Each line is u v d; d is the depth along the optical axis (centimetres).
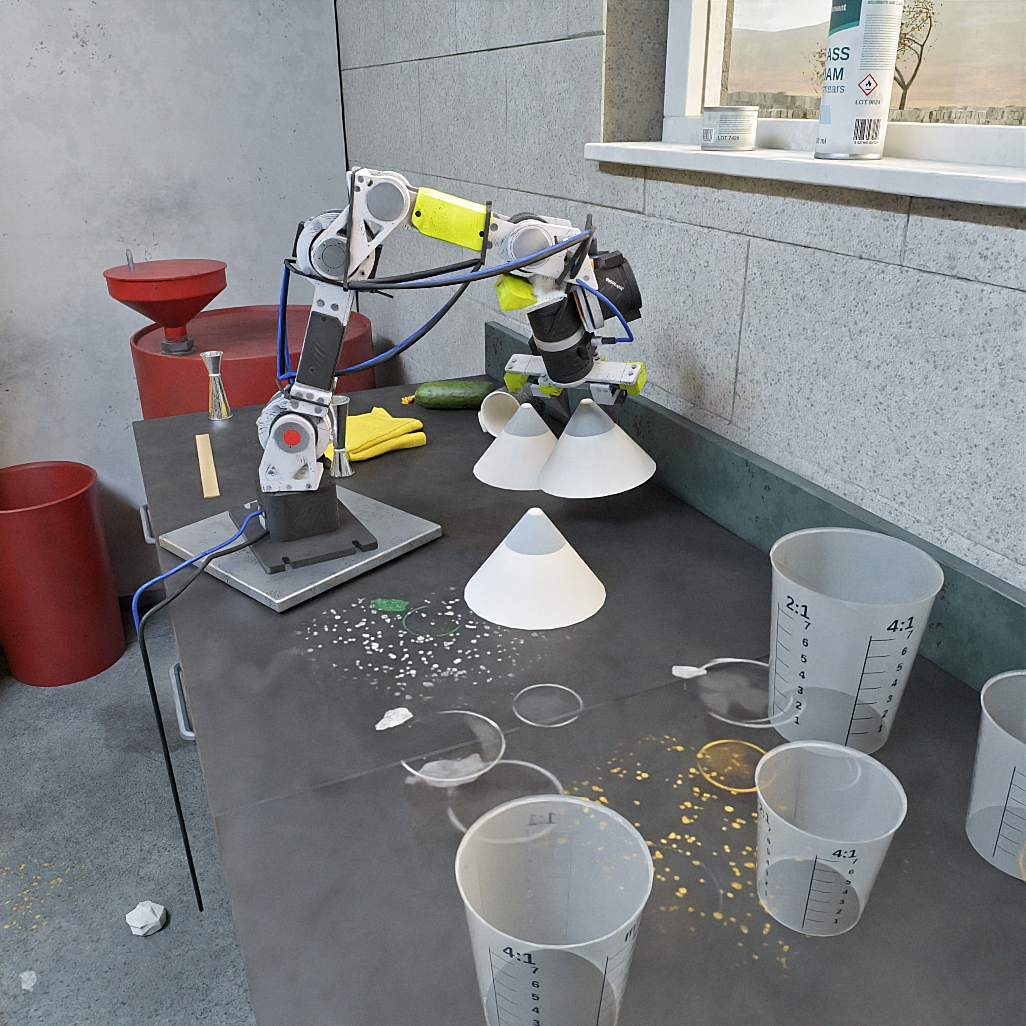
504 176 157.8
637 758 71.5
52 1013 148.5
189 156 230.2
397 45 195.1
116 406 246.6
